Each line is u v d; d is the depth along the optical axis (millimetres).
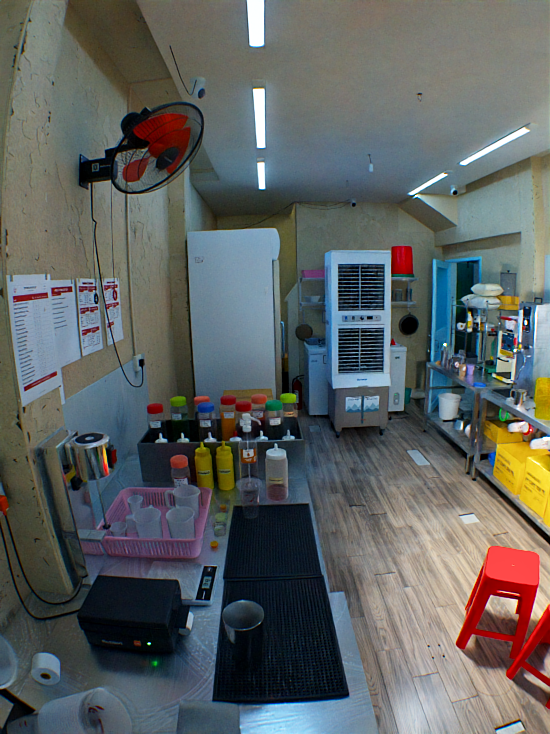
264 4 1166
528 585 1385
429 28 1276
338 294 4146
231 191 4514
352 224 5320
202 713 636
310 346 5043
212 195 4671
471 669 1414
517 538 2344
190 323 3231
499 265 3974
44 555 971
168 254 3041
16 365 868
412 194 4575
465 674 1394
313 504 3013
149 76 1840
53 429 1046
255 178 3970
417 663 1510
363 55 1574
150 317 2557
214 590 1057
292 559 1214
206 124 2441
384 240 5380
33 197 914
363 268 4152
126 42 1456
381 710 1280
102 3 1108
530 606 1384
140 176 1402
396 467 3571
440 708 1239
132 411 2136
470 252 4604
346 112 2296
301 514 1478
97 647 821
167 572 1113
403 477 3372
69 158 1336
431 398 4897
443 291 5107
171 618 853
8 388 871
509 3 966
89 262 1602
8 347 850
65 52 1132
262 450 1735
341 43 1475
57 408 1073
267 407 1831
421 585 2046
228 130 2583
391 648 1622
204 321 3090
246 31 1370
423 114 2243
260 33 1364
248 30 1352
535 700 1140
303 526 1398
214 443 1720
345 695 709
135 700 679
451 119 2272
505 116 2083
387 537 2538
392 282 5503
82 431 1504
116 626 805
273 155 3214
